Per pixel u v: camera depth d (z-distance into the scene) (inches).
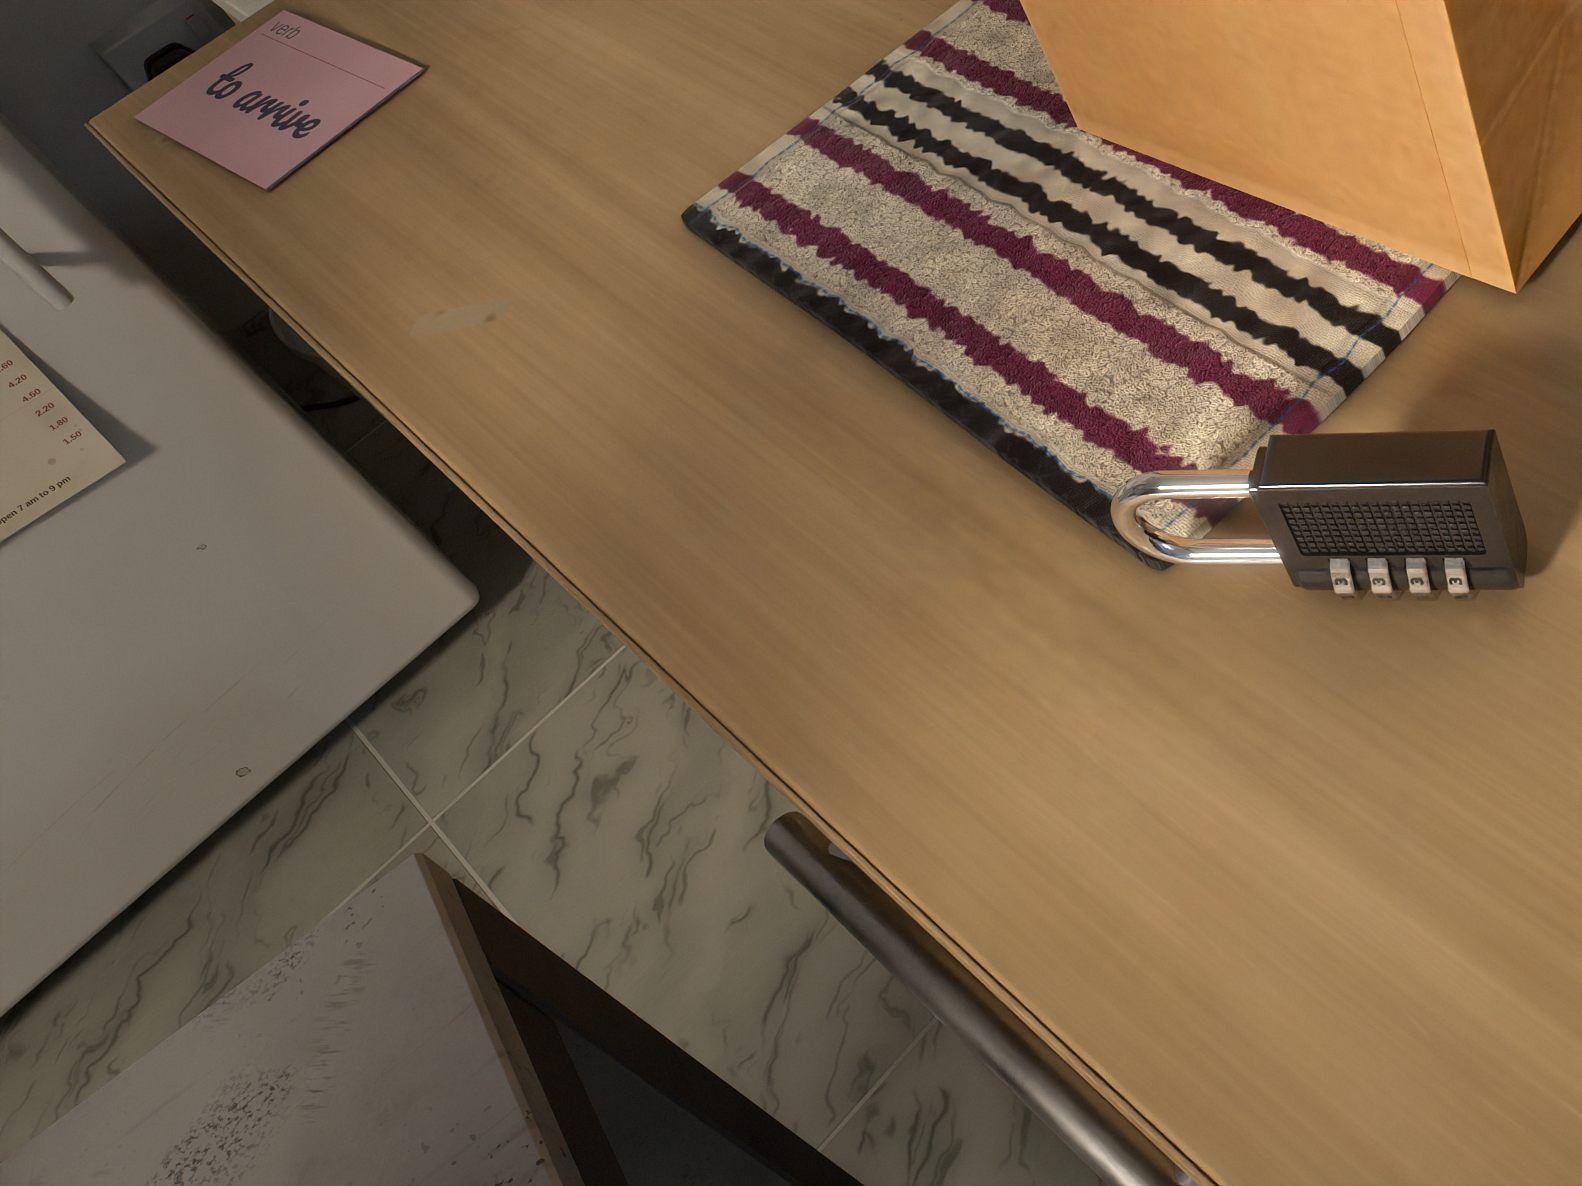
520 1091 16.49
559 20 25.07
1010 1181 40.56
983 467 17.20
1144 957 13.30
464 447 19.06
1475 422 16.26
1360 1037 12.52
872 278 19.29
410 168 23.21
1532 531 15.27
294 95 25.07
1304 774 14.09
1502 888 13.07
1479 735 14.00
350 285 21.64
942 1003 16.11
